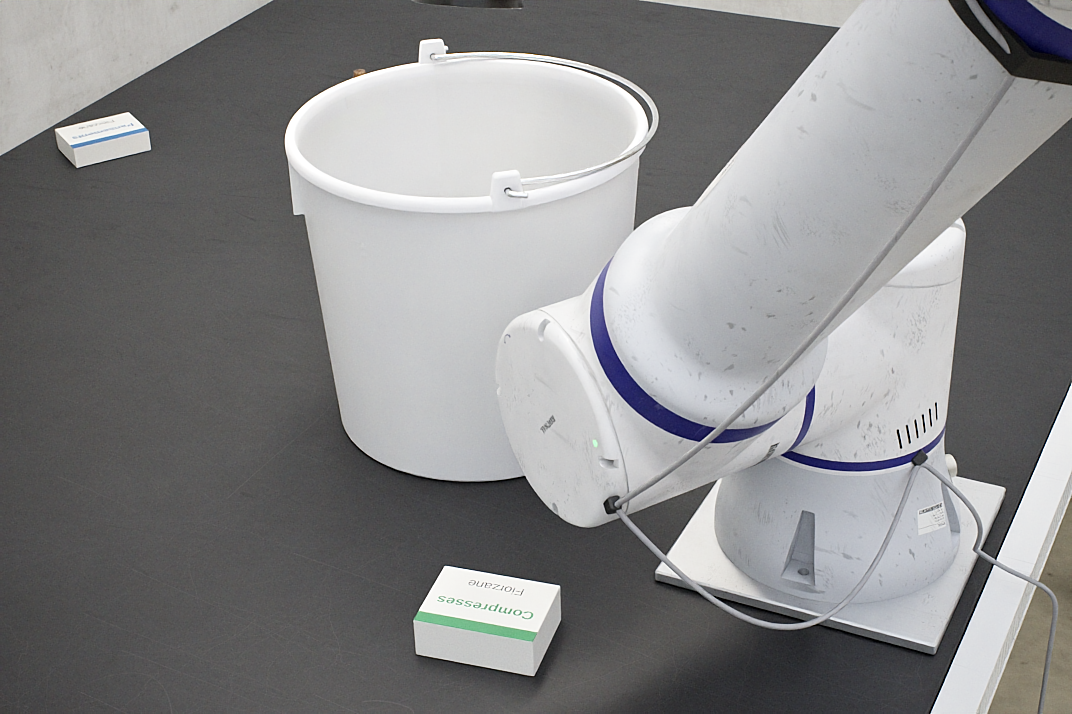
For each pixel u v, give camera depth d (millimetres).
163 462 1601
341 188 1427
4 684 1346
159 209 2052
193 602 1427
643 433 1181
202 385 1714
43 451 1621
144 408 1681
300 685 1338
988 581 1432
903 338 1298
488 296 1453
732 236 1032
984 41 815
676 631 1382
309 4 2645
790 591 1399
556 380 1221
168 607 1422
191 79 2397
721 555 1447
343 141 1627
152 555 1482
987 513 1488
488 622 1343
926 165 898
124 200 2075
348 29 2550
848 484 1358
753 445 1261
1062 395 1665
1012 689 2575
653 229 1171
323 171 1606
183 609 1419
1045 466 1570
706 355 1114
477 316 1463
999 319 1790
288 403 1683
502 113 1676
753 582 1415
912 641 1352
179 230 2004
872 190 929
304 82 2379
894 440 1343
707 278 1068
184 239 1985
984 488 1519
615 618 1398
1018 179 2071
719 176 1064
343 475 1577
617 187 1477
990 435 1609
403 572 1454
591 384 1186
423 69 1650
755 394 1021
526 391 1266
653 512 1519
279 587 1441
